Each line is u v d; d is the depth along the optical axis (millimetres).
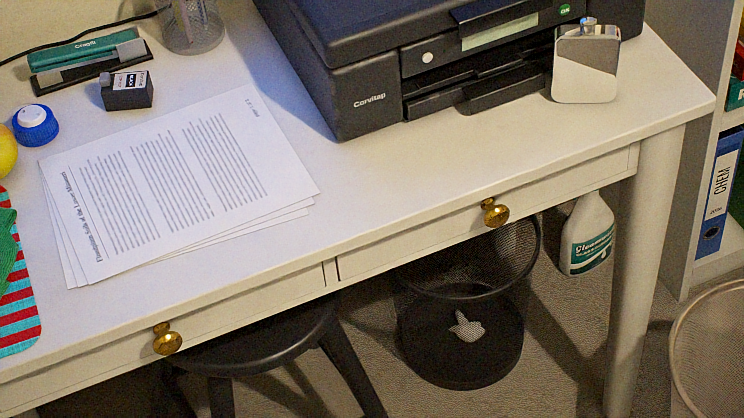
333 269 1445
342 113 1412
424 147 1441
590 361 2104
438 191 1392
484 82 1458
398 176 1413
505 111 1472
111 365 1395
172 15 1643
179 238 1369
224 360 1612
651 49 1527
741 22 1804
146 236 1374
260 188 1411
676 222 2067
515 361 2094
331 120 1433
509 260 2267
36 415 2033
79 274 1346
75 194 1427
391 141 1452
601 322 2157
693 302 1741
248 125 1483
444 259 2157
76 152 1474
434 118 1473
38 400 1387
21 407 1383
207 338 1436
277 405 2091
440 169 1415
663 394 2049
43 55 1534
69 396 2135
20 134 1481
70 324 1303
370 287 2248
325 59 1355
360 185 1408
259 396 2106
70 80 1559
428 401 2074
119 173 1445
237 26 1618
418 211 1375
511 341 2019
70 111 1529
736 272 2209
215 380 1653
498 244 2100
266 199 1399
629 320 1792
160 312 1309
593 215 2127
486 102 1452
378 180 1411
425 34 1381
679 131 1514
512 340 2020
